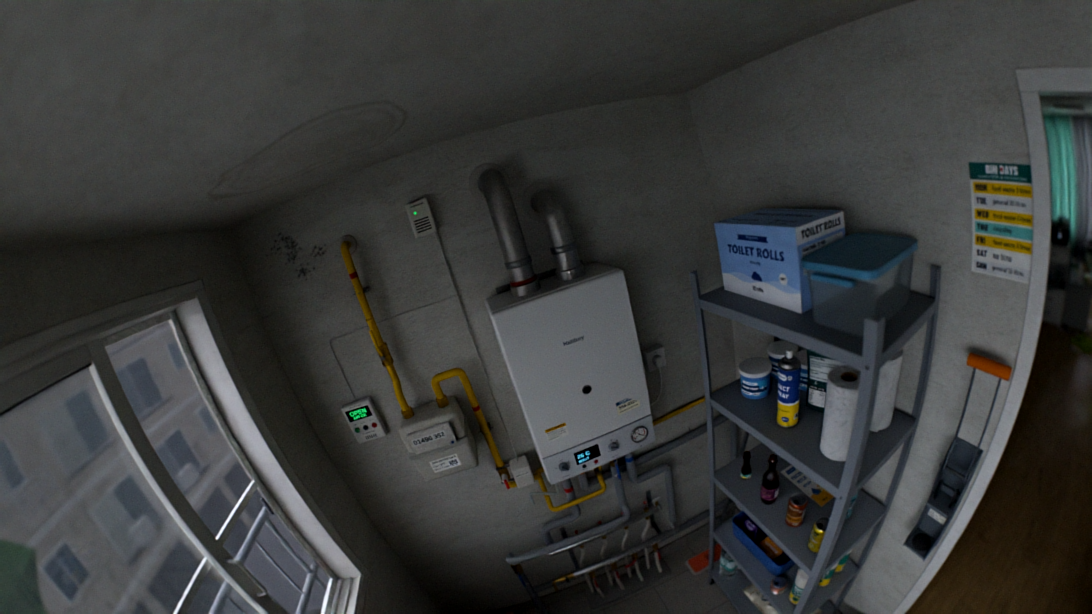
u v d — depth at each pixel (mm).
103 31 105
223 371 830
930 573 492
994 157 287
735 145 1101
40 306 254
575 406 1139
